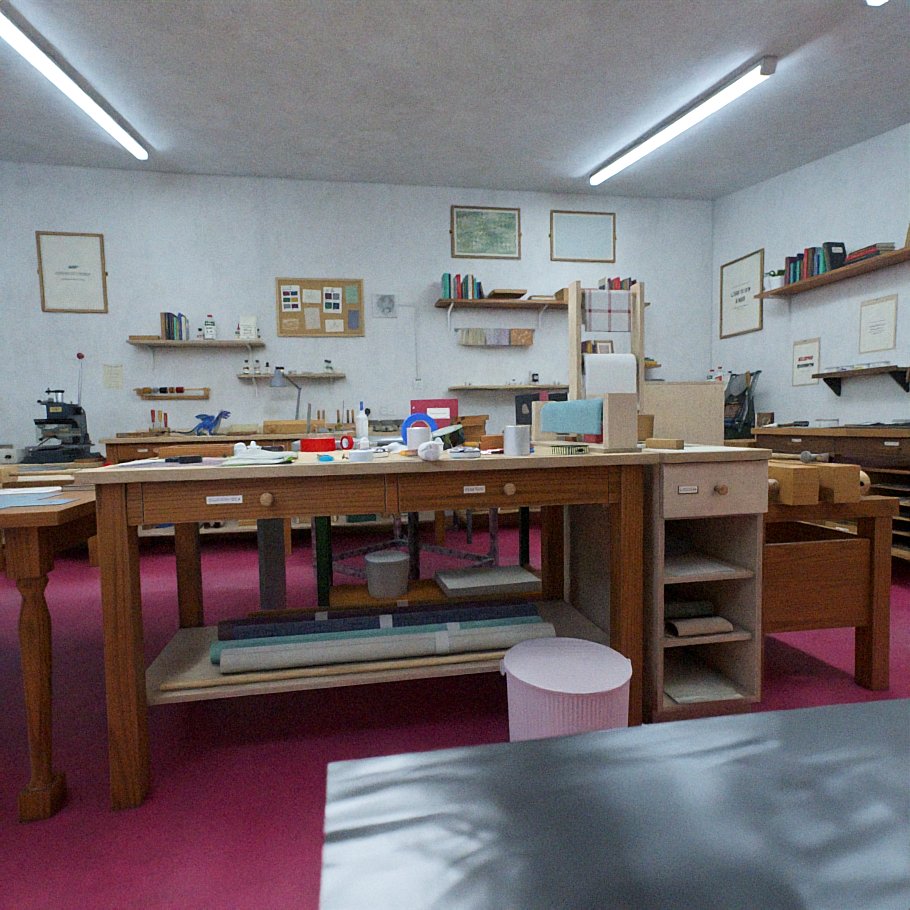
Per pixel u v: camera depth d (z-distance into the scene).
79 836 1.267
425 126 3.294
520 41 2.365
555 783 0.218
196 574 1.889
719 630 1.611
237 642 1.610
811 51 2.486
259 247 4.367
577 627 1.823
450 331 4.658
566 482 1.487
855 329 3.652
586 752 0.237
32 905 1.098
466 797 0.211
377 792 0.215
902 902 0.167
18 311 4.116
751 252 4.541
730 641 1.719
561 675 1.281
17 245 4.091
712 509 1.541
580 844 0.187
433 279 4.609
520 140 3.517
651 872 0.175
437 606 1.872
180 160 3.953
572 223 4.768
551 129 3.333
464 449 1.417
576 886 0.170
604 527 1.868
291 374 4.311
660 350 4.985
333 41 2.373
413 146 3.635
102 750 1.591
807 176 3.996
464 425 1.921
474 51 2.445
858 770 0.224
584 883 0.171
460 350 4.682
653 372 4.986
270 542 2.223
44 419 3.780
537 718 1.245
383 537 4.461
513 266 4.714
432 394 4.665
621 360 2.136
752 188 4.515
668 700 1.608
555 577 2.106
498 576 2.428
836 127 3.350
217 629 1.874
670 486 1.515
